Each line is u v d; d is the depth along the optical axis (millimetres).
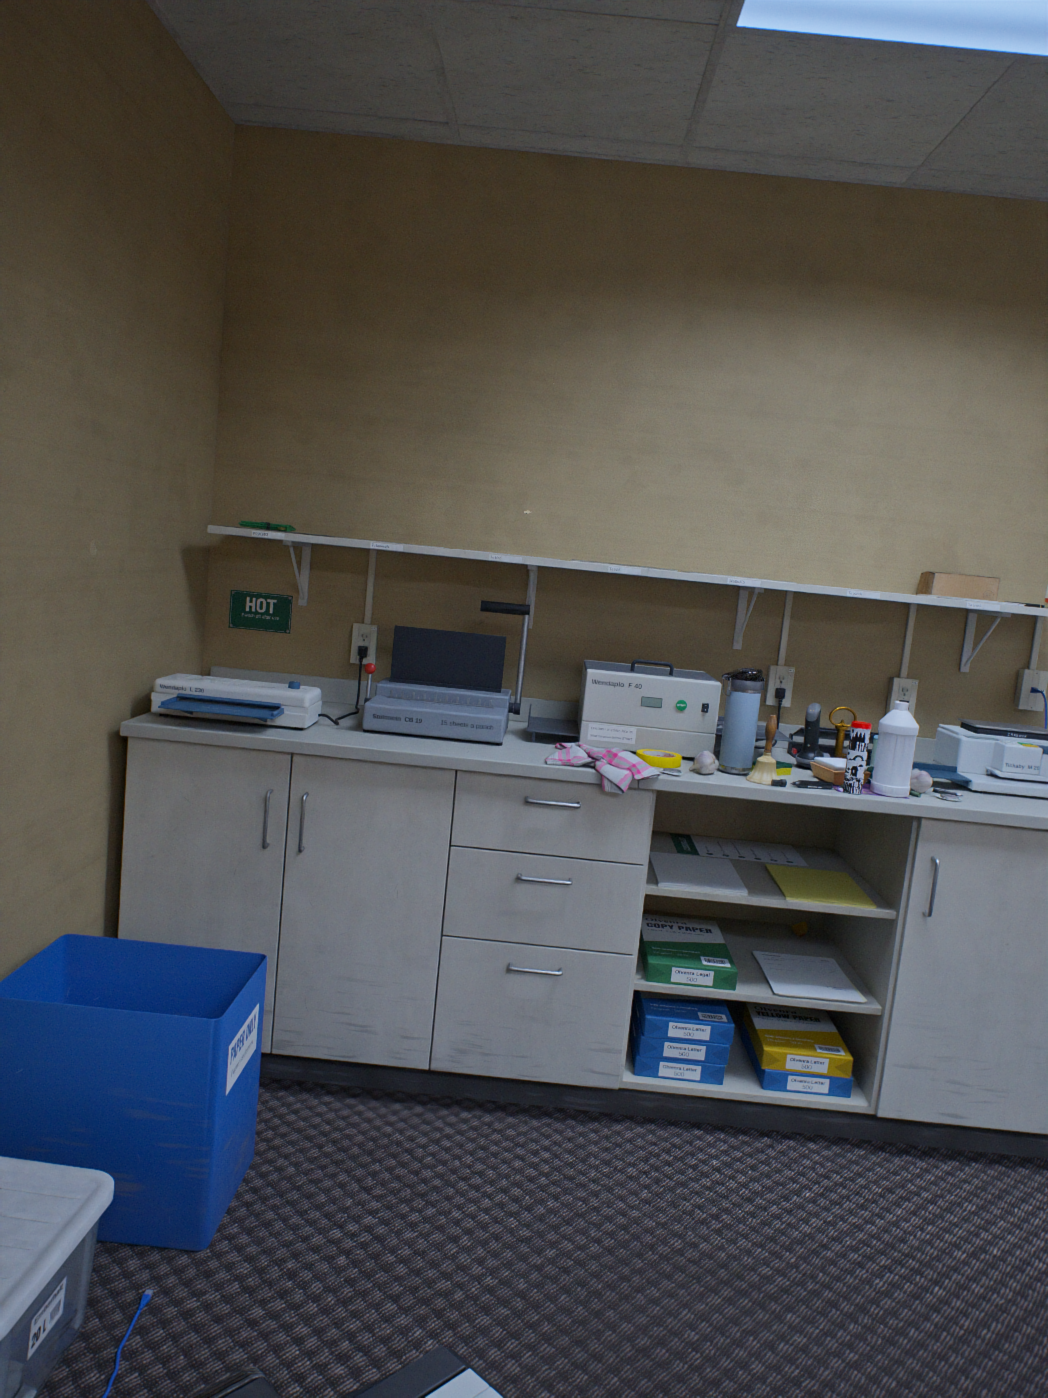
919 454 2927
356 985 2506
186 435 2733
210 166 2710
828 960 2791
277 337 2926
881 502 2945
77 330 2082
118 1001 2246
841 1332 1920
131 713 2554
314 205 2880
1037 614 2707
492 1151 2395
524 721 3023
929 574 2870
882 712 3018
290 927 2492
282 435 2959
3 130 1752
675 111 2523
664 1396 1728
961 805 2423
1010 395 2901
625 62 2305
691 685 2625
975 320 2879
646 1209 2233
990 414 2909
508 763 2406
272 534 2725
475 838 2455
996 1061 2494
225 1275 1908
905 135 2527
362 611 3016
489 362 2922
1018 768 2627
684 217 2863
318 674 3041
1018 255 2855
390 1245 2036
